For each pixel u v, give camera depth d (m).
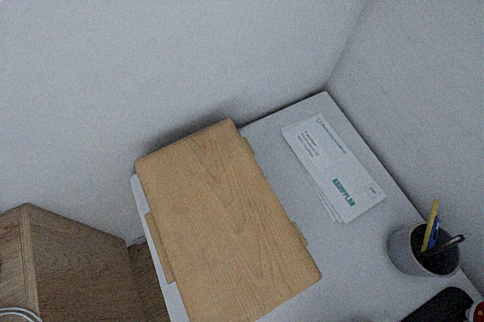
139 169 0.551
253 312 0.437
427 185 0.590
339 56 0.694
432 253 0.529
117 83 0.444
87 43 0.364
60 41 0.346
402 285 0.563
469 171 0.490
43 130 0.456
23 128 0.434
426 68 0.492
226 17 0.432
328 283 0.568
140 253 1.263
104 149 0.575
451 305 0.542
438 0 0.431
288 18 0.497
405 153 0.614
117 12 0.348
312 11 0.510
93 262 0.798
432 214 0.511
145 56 0.424
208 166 0.548
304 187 0.659
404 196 0.643
